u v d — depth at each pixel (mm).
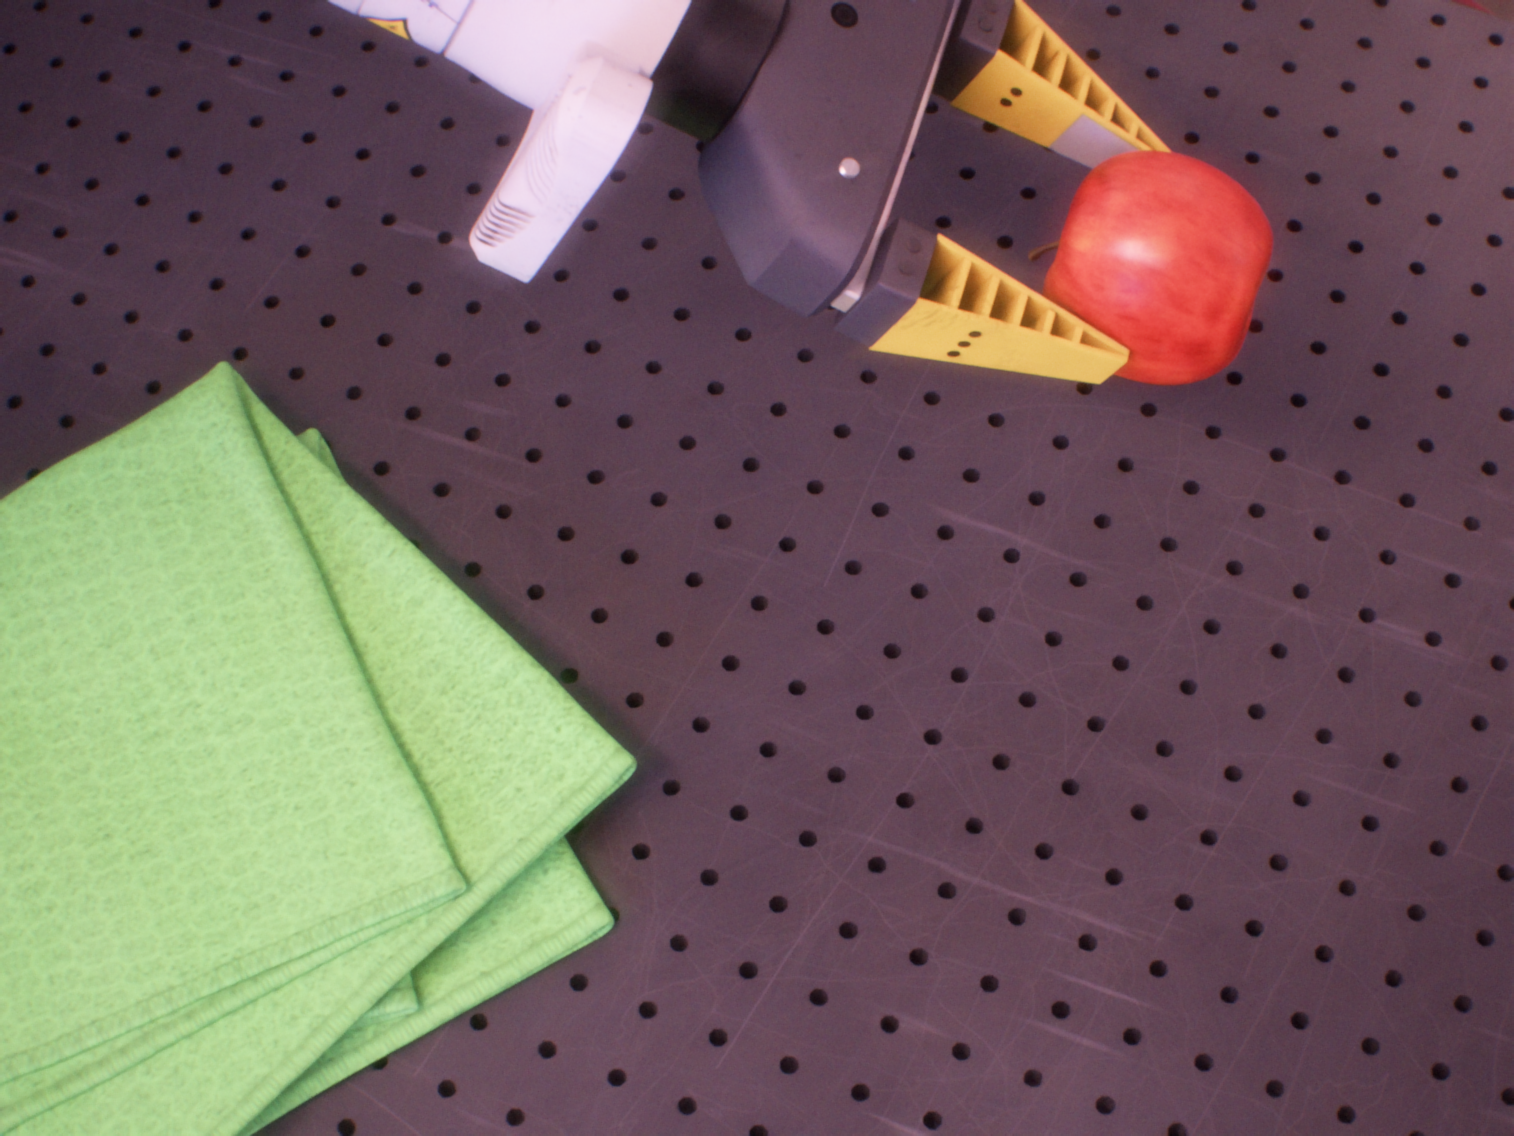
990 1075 865
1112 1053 867
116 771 883
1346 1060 865
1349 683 925
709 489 961
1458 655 930
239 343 993
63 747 888
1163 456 966
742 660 931
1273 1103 859
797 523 955
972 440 969
